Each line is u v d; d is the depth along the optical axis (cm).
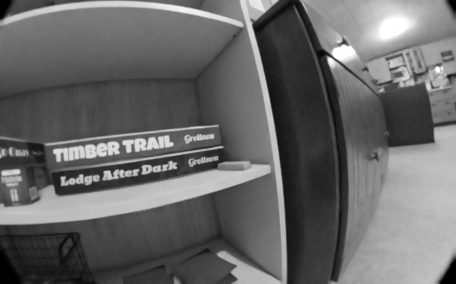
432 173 54.1
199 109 62.4
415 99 122.4
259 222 37.6
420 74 206.0
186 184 25.8
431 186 44.3
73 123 36.9
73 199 17.8
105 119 43.4
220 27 33.0
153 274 30.8
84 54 27.0
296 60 29.9
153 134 30.5
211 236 58.1
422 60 181.7
